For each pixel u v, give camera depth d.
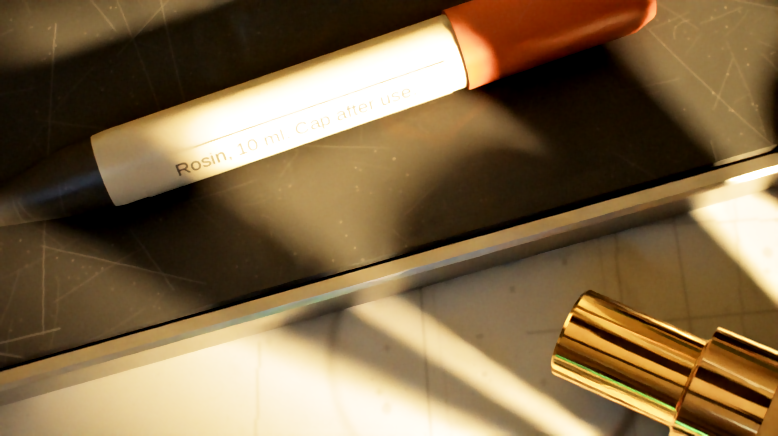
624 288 0.259
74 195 0.257
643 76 0.269
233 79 0.277
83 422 0.258
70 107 0.278
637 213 0.259
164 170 0.257
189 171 0.259
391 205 0.262
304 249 0.260
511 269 0.263
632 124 0.264
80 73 0.281
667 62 0.269
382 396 0.255
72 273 0.262
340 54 0.262
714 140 0.261
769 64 0.267
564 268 0.262
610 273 0.261
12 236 0.267
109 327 0.257
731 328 0.254
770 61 0.267
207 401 0.258
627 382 0.233
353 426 0.253
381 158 0.266
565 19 0.261
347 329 0.261
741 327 0.254
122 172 0.256
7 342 0.258
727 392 0.225
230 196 0.266
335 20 0.281
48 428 0.258
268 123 0.258
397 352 0.258
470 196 0.261
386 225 0.260
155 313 0.257
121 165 0.256
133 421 0.257
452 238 0.258
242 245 0.261
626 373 0.233
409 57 0.259
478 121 0.268
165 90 0.277
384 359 0.258
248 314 0.256
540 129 0.266
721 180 0.258
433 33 0.261
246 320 0.256
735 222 0.263
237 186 0.267
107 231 0.265
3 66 0.284
